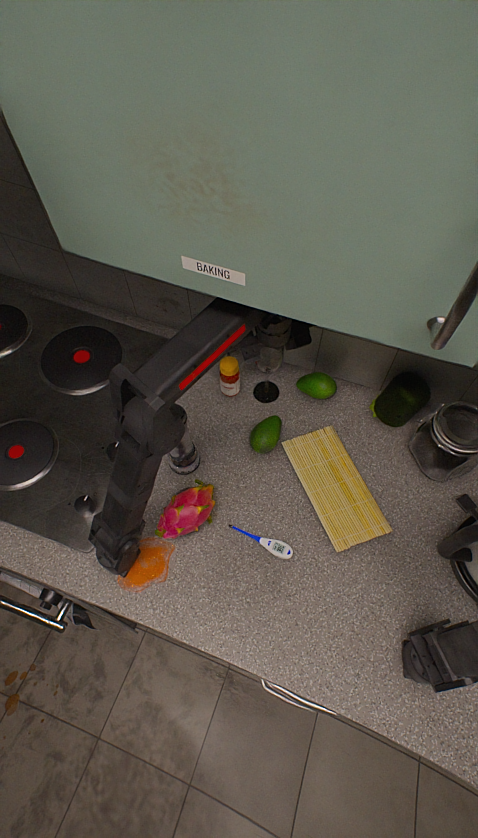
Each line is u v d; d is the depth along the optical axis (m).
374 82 0.308
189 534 0.948
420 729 0.800
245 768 1.533
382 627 0.867
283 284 0.472
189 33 0.325
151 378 0.613
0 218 1.094
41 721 1.598
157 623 0.874
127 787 1.520
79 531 0.948
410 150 0.331
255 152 0.371
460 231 0.365
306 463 1.006
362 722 0.804
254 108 0.346
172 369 0.616
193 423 1.066
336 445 1.022
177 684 1.635
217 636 0.863
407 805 1.499
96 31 0.348
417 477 1.000
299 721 1.584
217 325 0.636
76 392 1.096
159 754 1.551
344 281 0.441
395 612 0.879
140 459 0.673
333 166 0.358
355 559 0.922
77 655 1.681
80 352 1.147
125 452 0.701
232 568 0.916
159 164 0.412
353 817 1.486
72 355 1.143
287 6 0.296
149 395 0.599
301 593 0.894
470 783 0.774
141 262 0.523
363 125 0.329
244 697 1.615
